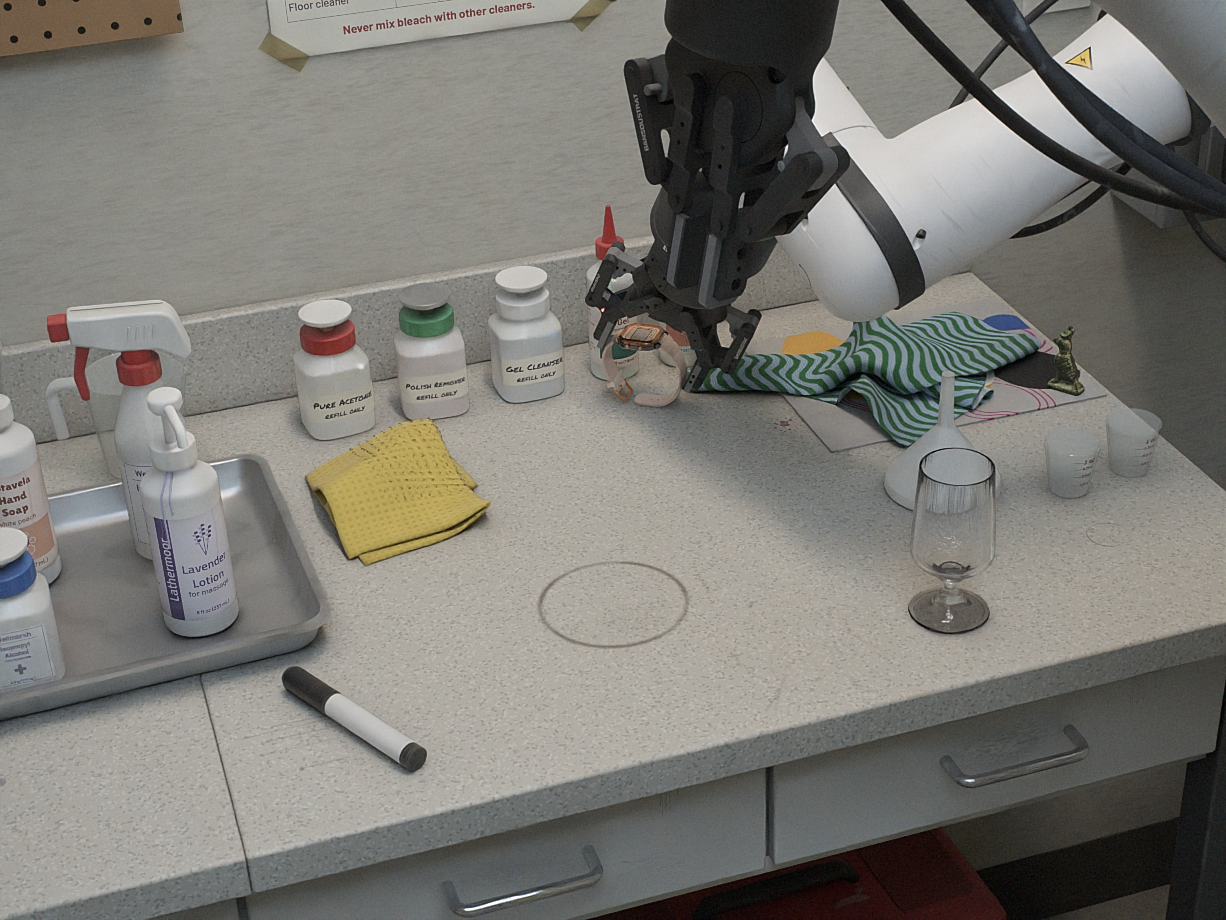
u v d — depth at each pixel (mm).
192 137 1633
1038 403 1693
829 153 867
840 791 1428
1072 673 1395
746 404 1715
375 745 1321
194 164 1644
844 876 1914
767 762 1344
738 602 1461
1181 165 760
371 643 1434
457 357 1688
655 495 1593
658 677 1386
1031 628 1420
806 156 860
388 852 1277
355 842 1265
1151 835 2423
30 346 1661
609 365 1722
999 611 1439
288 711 1369
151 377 1463
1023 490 1579
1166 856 2450
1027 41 710
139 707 1379
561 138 1737
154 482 1387
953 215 1370
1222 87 732
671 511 1572
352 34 1631
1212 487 1572
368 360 1677
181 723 1362
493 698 1373
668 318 1642
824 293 1392
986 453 1630
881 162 1383
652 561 1512
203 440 1697
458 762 1315
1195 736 1520
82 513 1577
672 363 1776
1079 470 1602
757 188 910
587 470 1630
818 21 856
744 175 903
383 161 1695
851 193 1371
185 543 1398
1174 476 1588
